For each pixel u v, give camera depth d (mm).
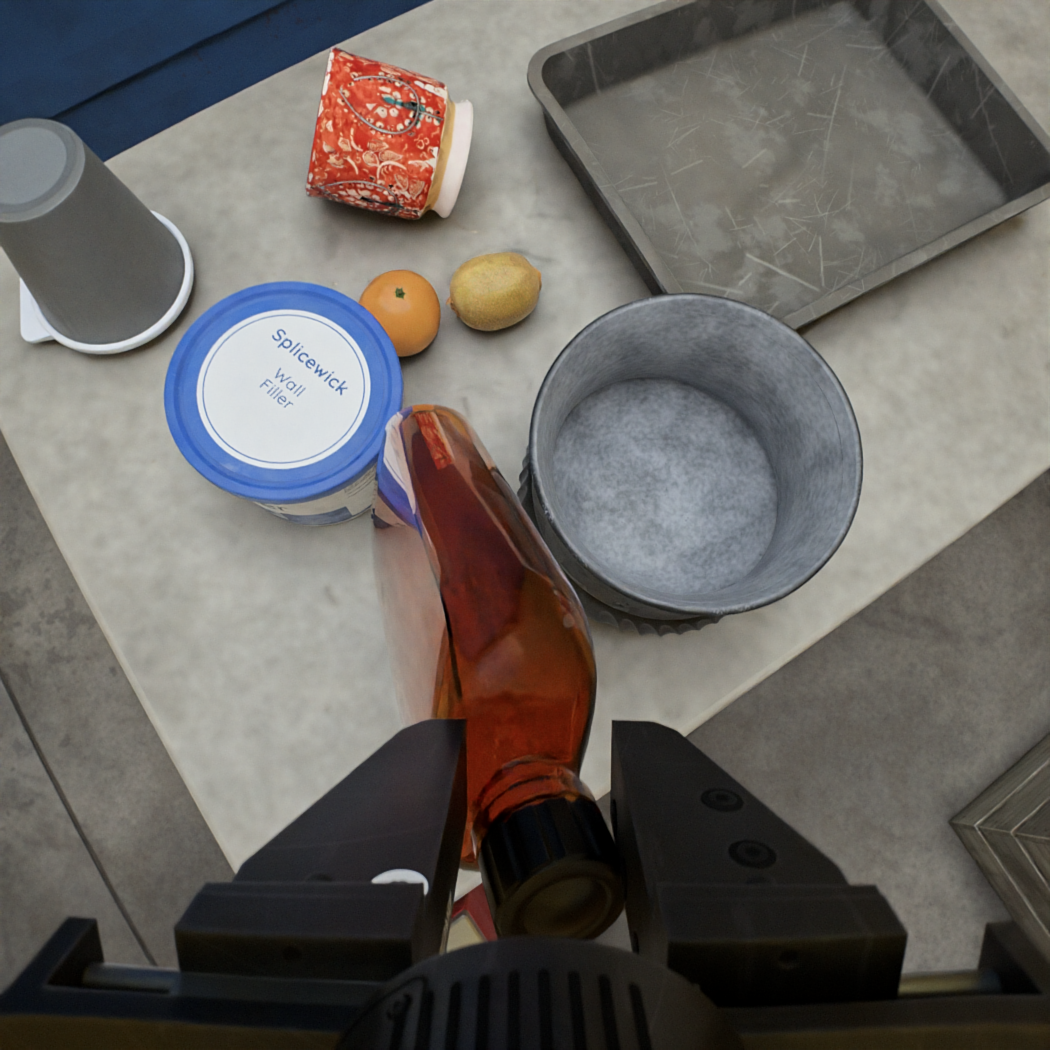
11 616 1282
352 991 109
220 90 1309
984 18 591
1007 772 1289
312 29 1309
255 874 134
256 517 469
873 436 501
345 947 109
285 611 457
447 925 150
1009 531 1405
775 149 544
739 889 119
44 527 1320
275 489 379
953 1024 98
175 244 481
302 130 533
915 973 115
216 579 459
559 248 521
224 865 1212
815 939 108
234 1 1164
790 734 1302
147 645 448
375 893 119
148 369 487
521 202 528
